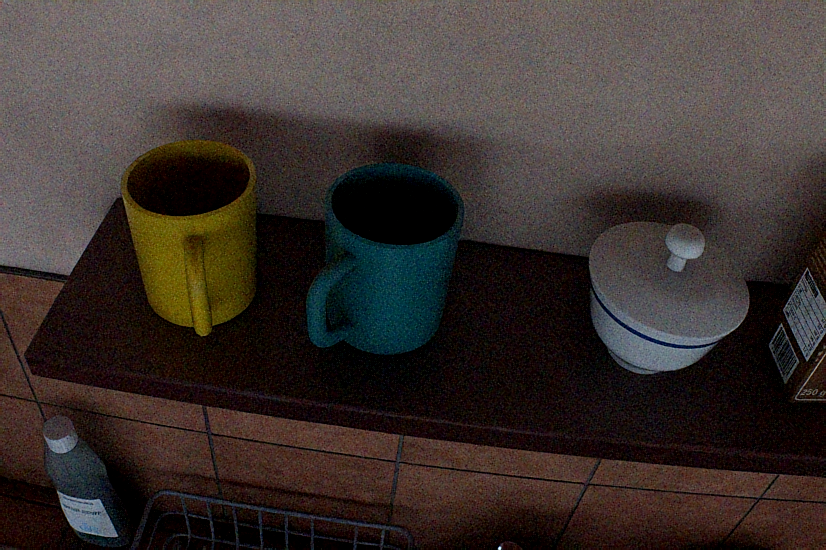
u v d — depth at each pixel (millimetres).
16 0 461
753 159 493
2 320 679
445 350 485
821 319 440
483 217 552
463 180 532
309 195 554
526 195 535
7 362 724
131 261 517
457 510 820
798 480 734
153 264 439
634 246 460
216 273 446
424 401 453
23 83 506
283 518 874
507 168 521
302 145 524
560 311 521
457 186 536
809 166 491
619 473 745
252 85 494
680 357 437
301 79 488
